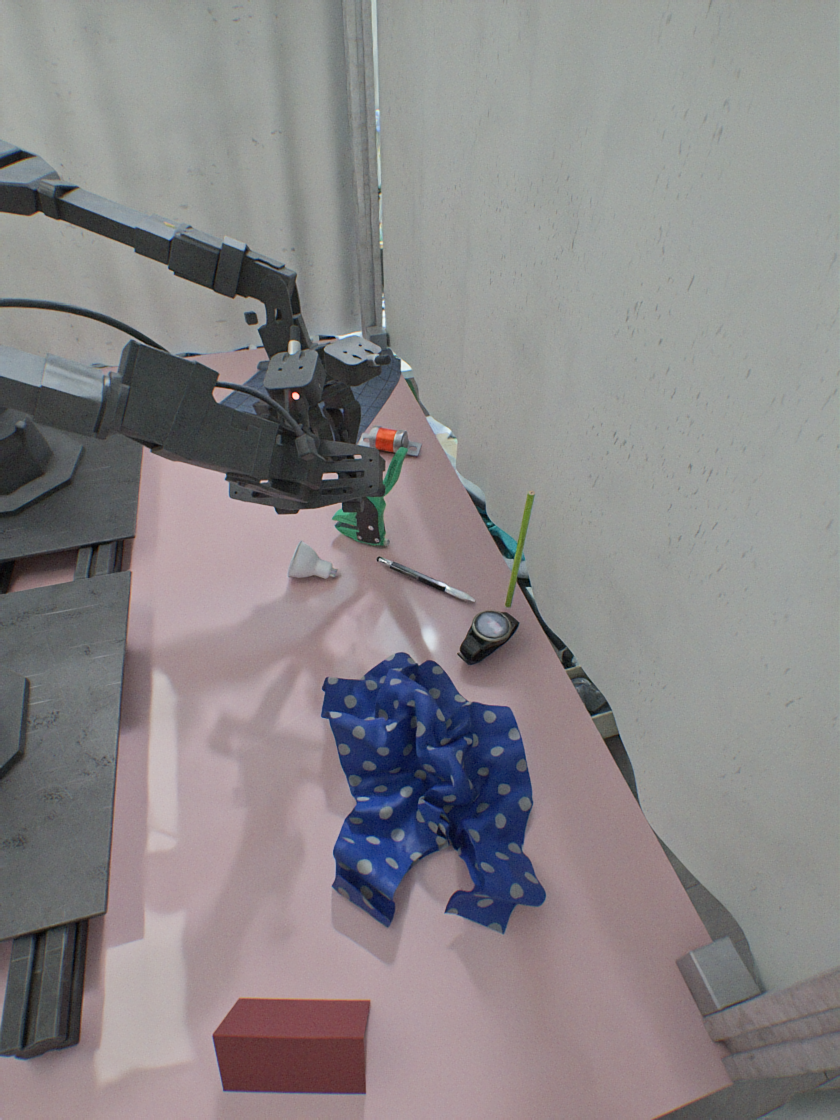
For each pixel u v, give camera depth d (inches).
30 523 29.59
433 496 34.09
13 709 21.61
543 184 20.52
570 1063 16.12
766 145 11.93
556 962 17.87
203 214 40.32
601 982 17.49
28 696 22.41
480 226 25.85
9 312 41.58
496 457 29.82
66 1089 15.59
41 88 33.62
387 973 17.66
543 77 18.88
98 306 42.29
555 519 24.50
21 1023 15.40
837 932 14.12
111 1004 17.01
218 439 16.11
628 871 19.75
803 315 11.98
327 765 22.44
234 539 31.44
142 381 14.84
